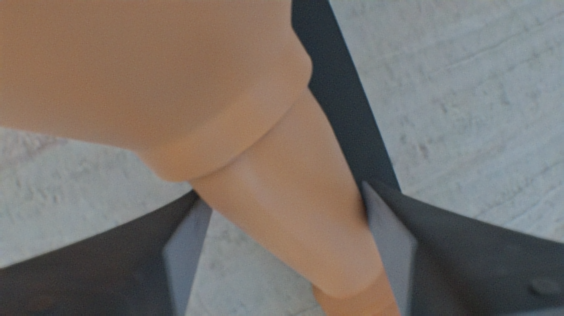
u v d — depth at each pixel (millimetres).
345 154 160
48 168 150
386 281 135
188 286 100
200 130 86
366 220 128
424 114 161
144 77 67
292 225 110
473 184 167
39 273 69
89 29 55
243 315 166
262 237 115
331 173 110
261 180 100
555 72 164
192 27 65
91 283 66
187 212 109
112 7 54
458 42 158
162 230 93
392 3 153
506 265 66
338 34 153
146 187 155
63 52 56
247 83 85
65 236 155
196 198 122
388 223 103
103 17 54
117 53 61
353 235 122
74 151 150
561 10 160
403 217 97
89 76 62
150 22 59
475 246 75
